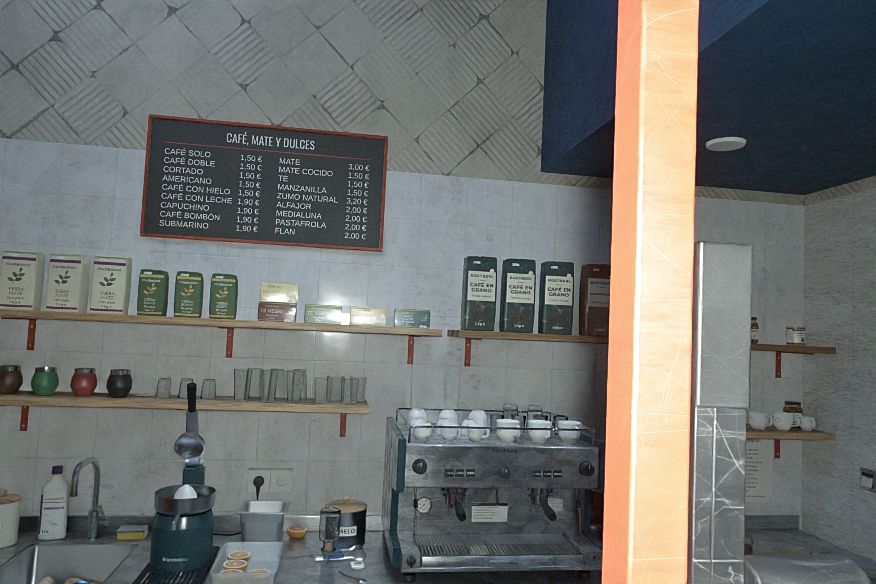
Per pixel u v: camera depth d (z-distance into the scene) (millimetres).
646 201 299
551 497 2303
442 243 2658
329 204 2586
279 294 2368
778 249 2907
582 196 2769
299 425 2526
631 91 312
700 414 296
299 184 2571
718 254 300
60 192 2431
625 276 307
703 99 1839
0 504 2170
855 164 2417
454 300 2653
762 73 1644
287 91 2589
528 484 2118
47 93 2443
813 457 2802
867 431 2528
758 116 1955
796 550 2534
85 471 2392
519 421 2216
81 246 2433
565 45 2515
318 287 2567
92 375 2284
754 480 2819
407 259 2631
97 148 2461
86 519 2371
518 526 2277
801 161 2410
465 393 2639
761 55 1542
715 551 293
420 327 2438
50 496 2273
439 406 2619
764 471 2829
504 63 2745
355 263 2596
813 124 2004
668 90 304
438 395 2621
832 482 2689
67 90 2455
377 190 2620
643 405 293
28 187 2414
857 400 2584
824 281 2795
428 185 2662
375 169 2624
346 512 2308
